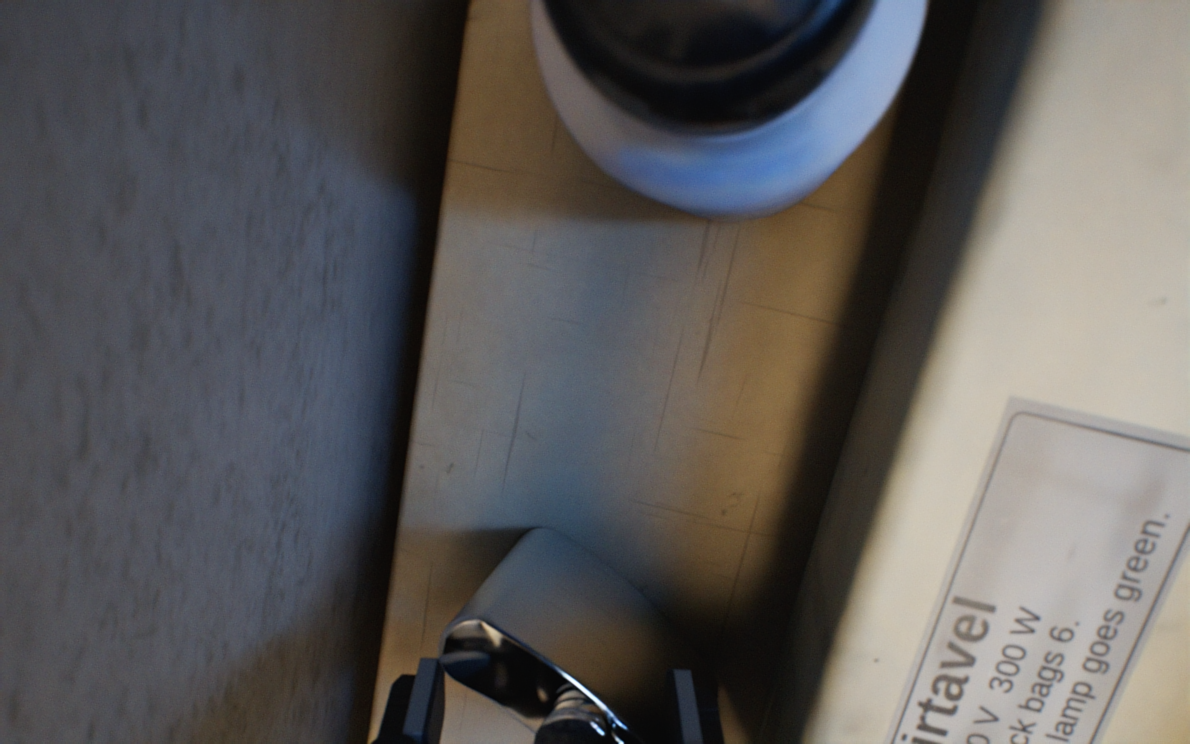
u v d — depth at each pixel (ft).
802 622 1.042
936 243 0.814
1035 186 0.682
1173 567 0.753
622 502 1.162
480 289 1.104
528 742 1.295
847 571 0.838
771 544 1.149
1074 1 0.644
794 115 0.562
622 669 0.993
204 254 0.731
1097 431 0.728
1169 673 0.782
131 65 0.601
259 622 0.996
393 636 1.274
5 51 0.505
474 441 1.166
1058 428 0.732
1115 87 0.654
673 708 0.893
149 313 0.682
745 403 1.099
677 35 0.463
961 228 0.723
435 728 0.899
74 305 0.605
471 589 1.233
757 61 0.465
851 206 1.013
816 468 1.110
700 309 1.072
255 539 0.939
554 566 1.087
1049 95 0.663
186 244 0.705
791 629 1.130
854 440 1.001
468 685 0.927
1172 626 0.769
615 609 1.096
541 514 1.183
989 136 0.706
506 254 1.086
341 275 0.979
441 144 1.163
